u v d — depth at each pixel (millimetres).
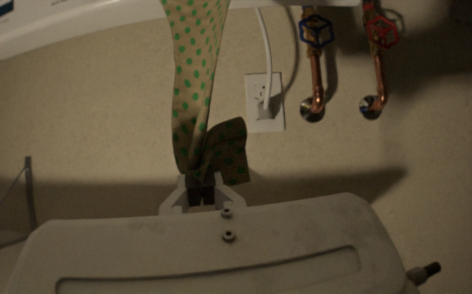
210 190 168
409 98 462
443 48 461
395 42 372
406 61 465
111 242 110
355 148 465
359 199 145
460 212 444
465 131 451
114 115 496
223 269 104
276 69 480
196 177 166
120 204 487
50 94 509
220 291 97
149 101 492
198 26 195
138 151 489
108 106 497
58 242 104
